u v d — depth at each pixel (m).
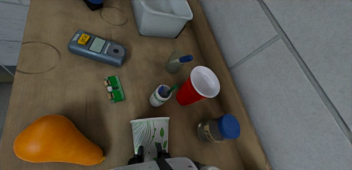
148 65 0.389
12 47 0.673
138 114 0.317
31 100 0.245
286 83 0.306
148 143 0.239
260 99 0.357
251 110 0.380
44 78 0.267
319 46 0.258
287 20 0.299
